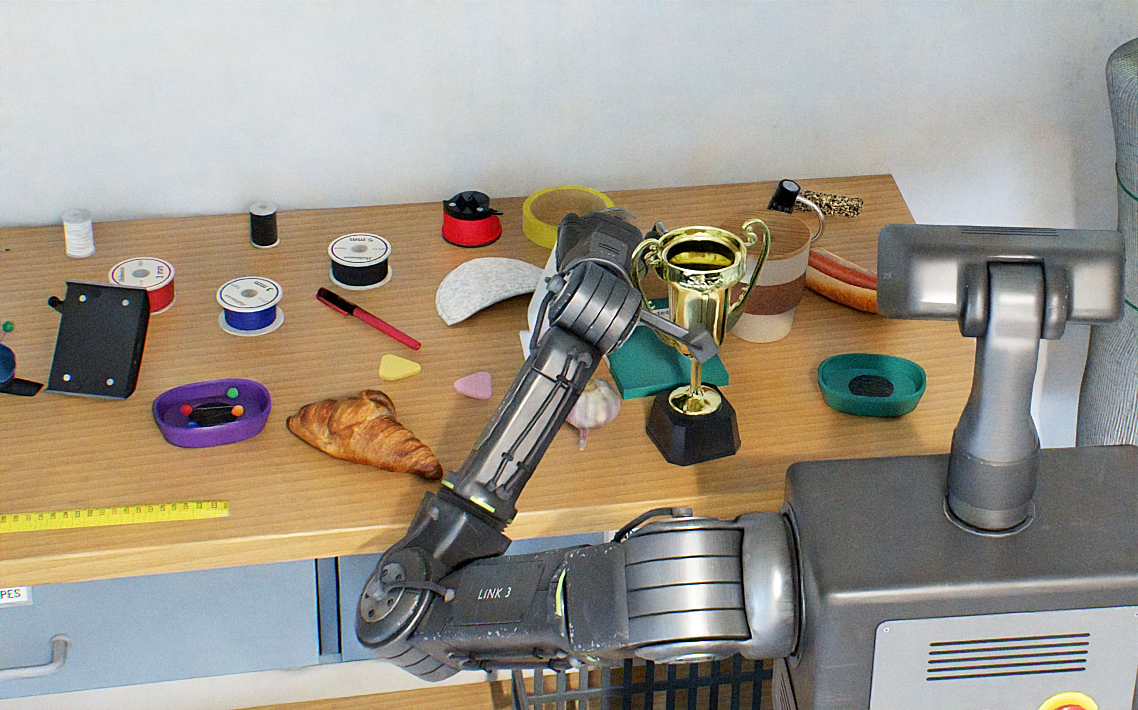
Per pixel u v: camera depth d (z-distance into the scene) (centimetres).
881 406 246.0
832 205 278.7
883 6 278.6
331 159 273.6
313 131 271.4
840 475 195.6
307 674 308.1
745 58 278.2
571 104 276.4
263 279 256.6
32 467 233.5
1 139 264.3
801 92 281.9
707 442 239.1
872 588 184.4
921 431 245.8
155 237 267.9
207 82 266.0
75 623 230.4
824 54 280.1
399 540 215.6
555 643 199.5
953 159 290.7
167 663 234.9
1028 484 189.4
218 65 265.3
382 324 254.7
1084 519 192.6
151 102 265.8
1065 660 190.1
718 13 274.7
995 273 181.6
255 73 266.6
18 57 260.2
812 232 276.3
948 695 190.0
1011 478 187.9
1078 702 192.2
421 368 250.2
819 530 189.7
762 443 242.7
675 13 273.5
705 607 190.0
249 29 264.0
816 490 193.8
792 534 193.4
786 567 191.1
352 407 234.6
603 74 275.4
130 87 264.4
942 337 260.1
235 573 231.4
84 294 244.5
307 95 269.1
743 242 252.1
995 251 182.6
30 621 229.2
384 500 232.0
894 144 288.0
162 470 234.1
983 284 181.0
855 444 243.4
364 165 274.8
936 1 279.7
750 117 282.1
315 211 274.2
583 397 235.9
